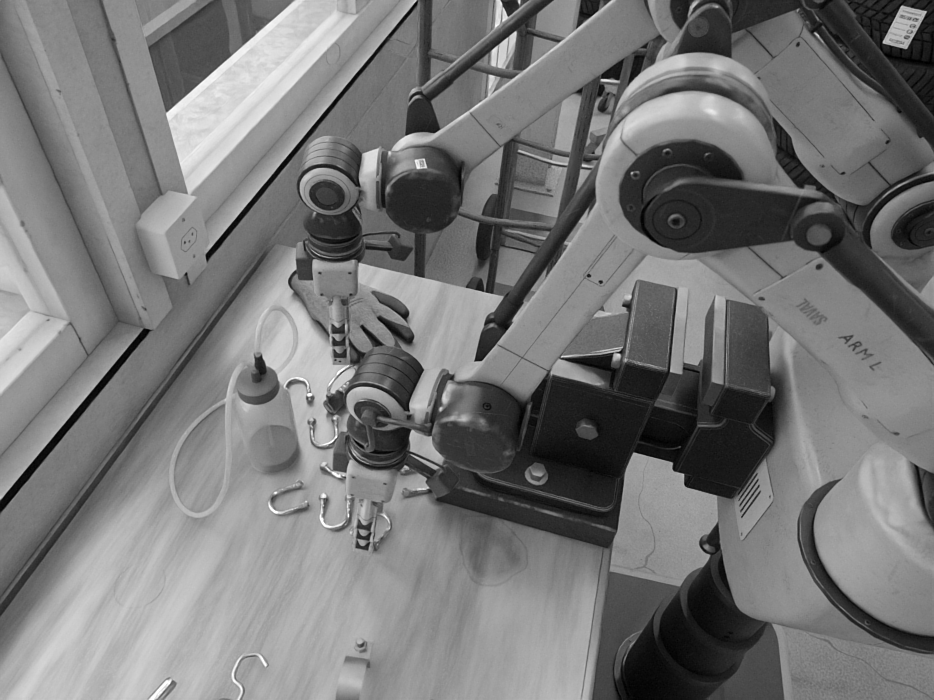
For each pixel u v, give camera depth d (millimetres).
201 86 1444
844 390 493
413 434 1011
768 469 793
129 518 896
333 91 1464
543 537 913
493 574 875
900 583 562
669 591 1564
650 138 383
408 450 752
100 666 775
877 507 566
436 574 870
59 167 797
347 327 869
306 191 728
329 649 802
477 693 780
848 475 621
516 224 1456
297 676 780
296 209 1361
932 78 2149
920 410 464
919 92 2176
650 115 381
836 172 701
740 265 435
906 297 367
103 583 837
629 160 395
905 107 603
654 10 583
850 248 353
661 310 789
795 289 437
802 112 661
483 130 722
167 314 1012
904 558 548
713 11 413
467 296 1214
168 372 1052
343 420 1020
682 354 743
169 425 995
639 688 1356
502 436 621
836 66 638
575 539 912
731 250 428
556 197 2970
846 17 545
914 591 558
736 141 370
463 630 826
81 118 753
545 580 874
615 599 1543
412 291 1214
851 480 606
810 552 643
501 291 2543
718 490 878
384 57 1639
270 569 862
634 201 411
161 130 891
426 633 821
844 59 637
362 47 1608
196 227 948
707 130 370
